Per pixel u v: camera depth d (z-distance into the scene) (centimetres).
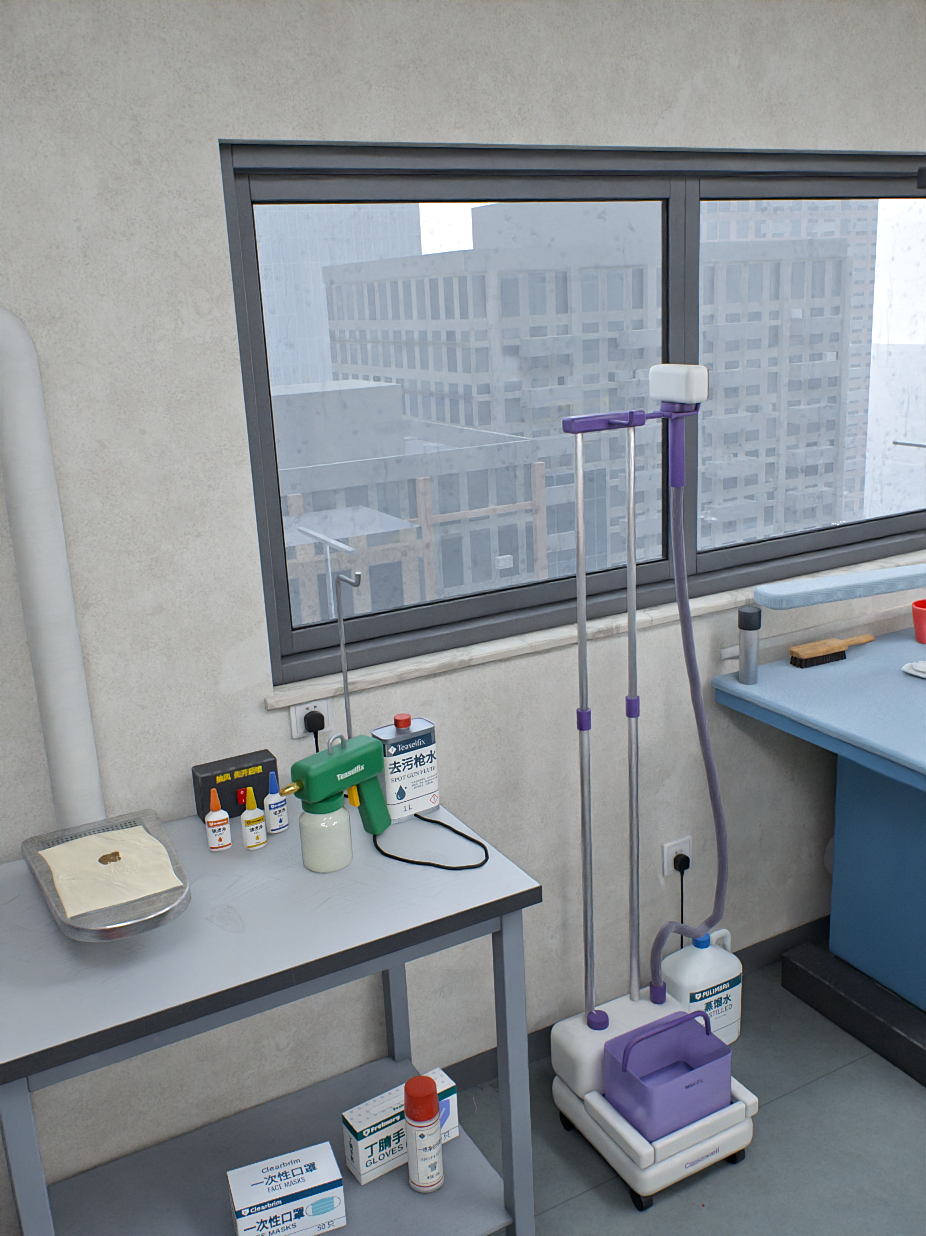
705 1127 222.8
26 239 178.2
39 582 178.8
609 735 258.1
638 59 223.7
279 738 218.3
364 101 199.2
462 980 253.0
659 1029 225.7
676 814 273.7
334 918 173.1
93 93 178.3
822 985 277.9
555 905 261.4
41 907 180.6
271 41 189.5
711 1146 225.2
